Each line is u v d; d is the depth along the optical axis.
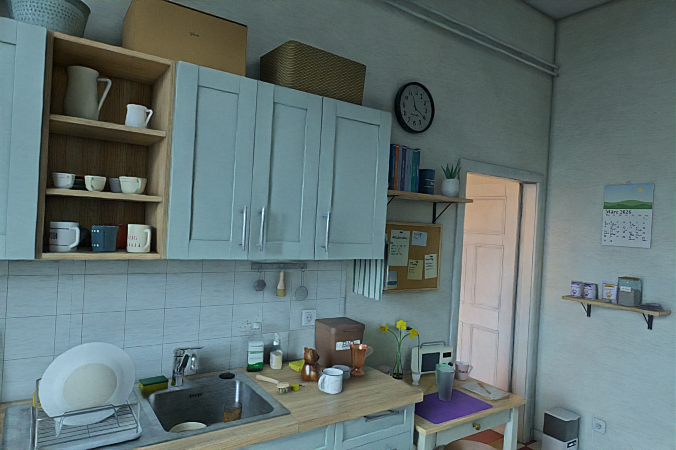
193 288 1.918
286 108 1.784
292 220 1.816
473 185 3.803
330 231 1.924
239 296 2.039
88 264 1.688
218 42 1.640
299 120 1.819
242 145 1.675
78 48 1.429
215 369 1.985
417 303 2.700
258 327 2.008
